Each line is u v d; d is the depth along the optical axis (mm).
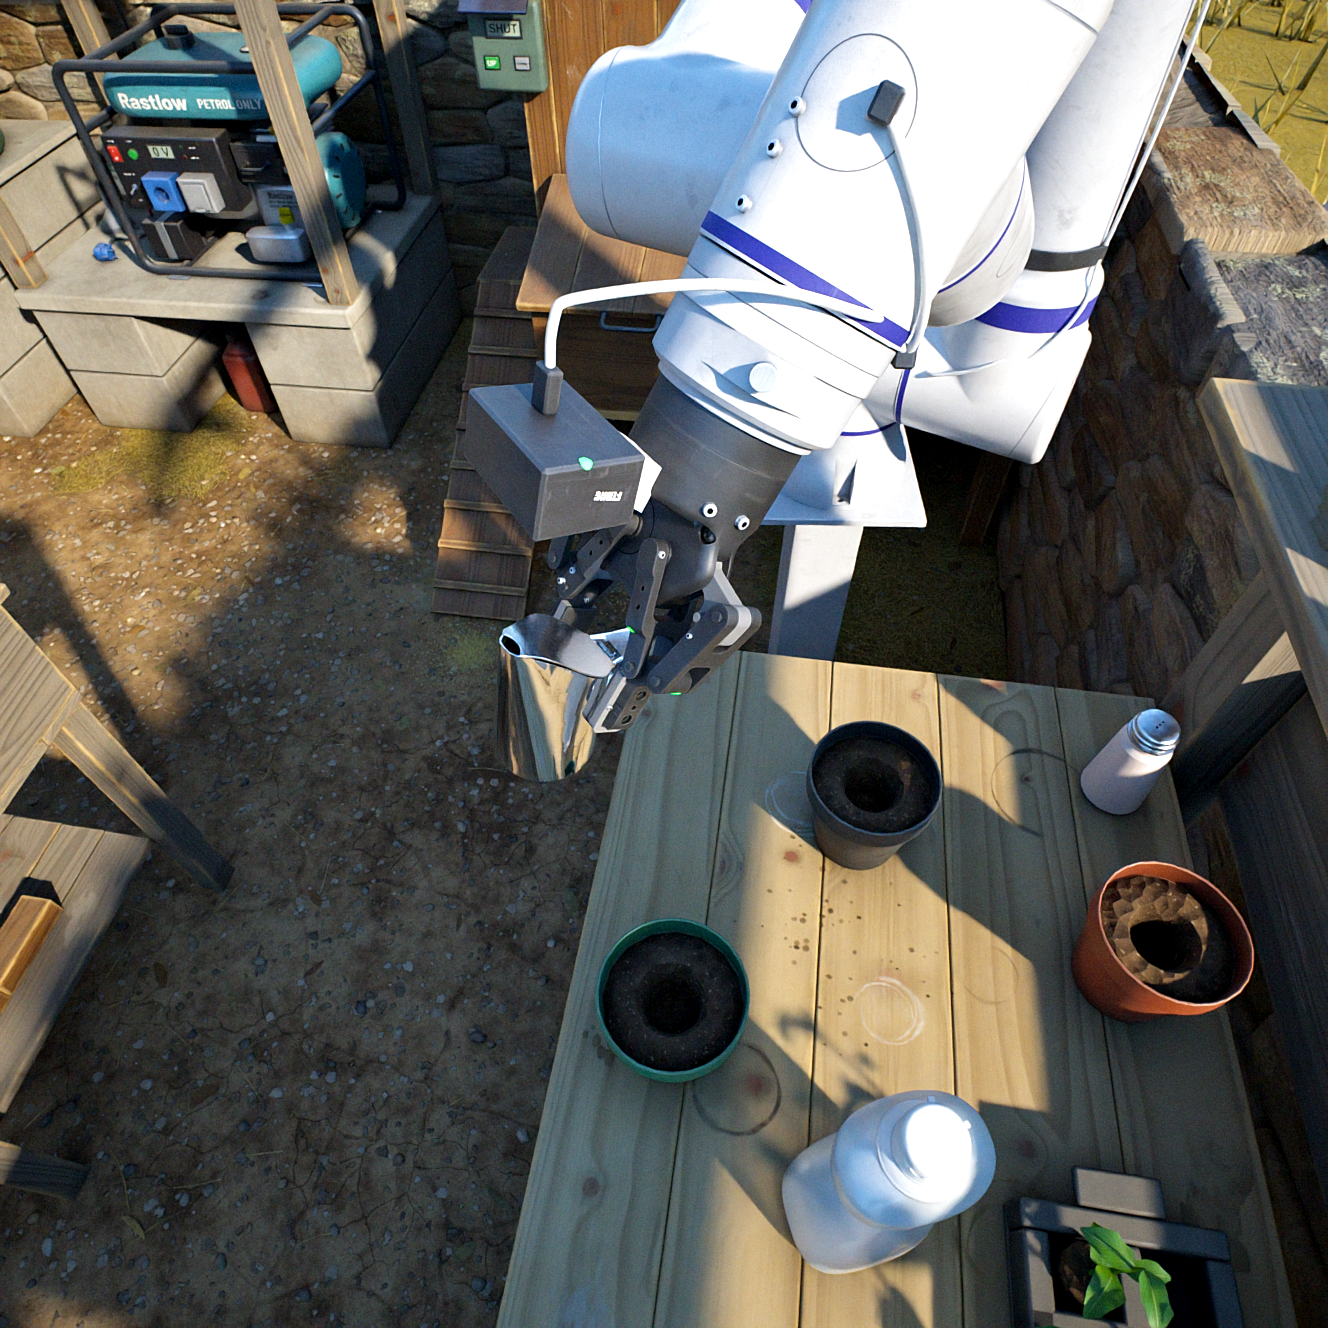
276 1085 1459
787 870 762
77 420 2678
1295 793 709
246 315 2222
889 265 314
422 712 1940
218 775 1850
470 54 2343
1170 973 612
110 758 1331
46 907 1392
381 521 2345
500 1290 1274
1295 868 697
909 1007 686
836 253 310
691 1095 650
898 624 2071
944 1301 566
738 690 886
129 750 1896
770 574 2183
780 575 1428
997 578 2155
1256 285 1225
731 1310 566
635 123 444
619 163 456
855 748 737
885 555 2217
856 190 300
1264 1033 884
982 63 281
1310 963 665
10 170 2405
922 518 1144
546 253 1572
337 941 1616
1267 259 1279
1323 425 559
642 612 405
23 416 2575
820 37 297
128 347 2391
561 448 321
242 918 1647
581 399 354
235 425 2635
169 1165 1385
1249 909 753
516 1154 1388
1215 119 1633
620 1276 579
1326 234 1278
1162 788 803
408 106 2395
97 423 2665
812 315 322
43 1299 1273
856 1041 671
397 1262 1298
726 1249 588
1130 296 1483
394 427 2541
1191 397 1244
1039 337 882
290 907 1660
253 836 1756
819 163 301
